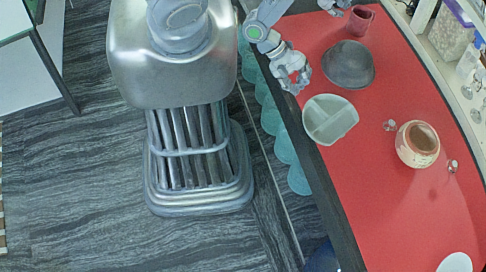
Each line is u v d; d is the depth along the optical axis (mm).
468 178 1026
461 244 919
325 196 1020
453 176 1032
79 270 1667
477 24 878
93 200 1851
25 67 1999
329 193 1017
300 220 1761
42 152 1981
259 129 2002
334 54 1167
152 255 1721
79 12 2543
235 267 1699
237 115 2103
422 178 1031
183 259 1715
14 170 1920
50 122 2078
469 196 995
